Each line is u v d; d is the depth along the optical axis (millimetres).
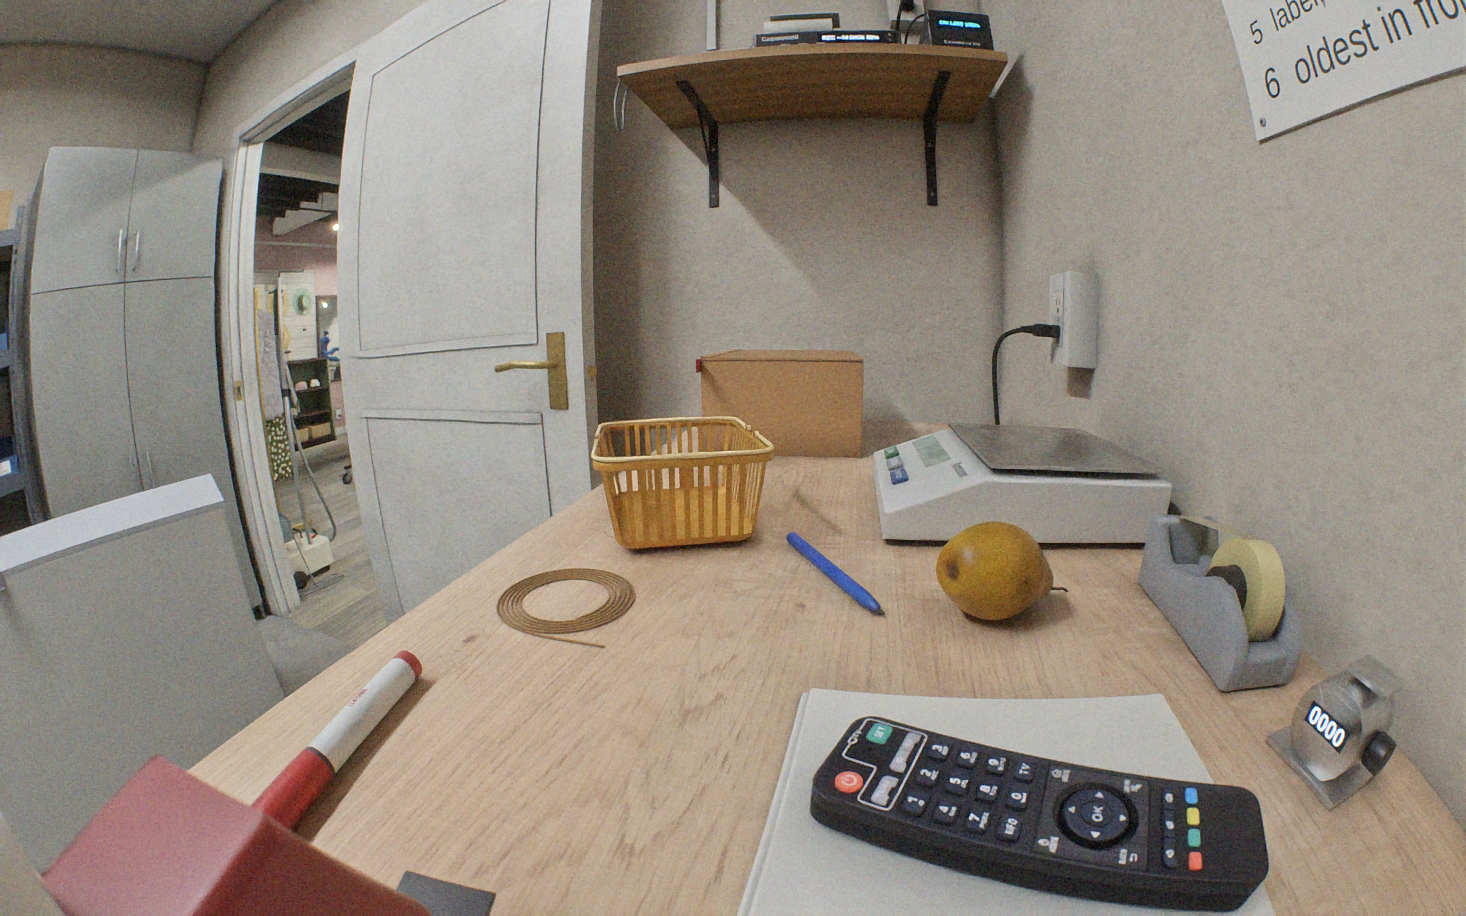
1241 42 195
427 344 1128
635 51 1015
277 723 183
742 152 1036
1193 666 224
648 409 1206
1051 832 123
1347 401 181
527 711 231
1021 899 117
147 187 949
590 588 363
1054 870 112
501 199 983
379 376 1222
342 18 1105
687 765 203
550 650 285
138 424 1108
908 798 148
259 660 894
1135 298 470
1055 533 399
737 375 733
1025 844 122
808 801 173
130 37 663
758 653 287
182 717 681
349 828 139
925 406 1088
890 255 1032
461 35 930
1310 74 140
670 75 780
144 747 565
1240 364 298
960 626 304
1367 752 91
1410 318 119
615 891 138
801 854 148
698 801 183
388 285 1148
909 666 268
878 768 164
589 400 1028
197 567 767
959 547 295
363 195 1129
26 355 629
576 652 284
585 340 997
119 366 998
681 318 1145
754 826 170
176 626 706
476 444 1139
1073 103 540
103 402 939
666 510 518
